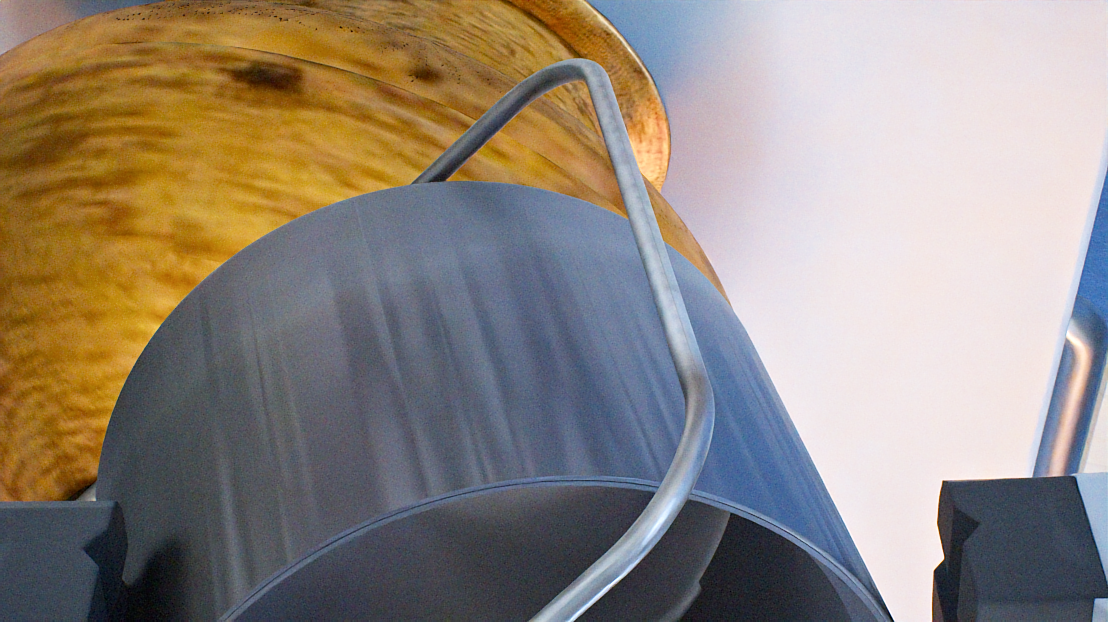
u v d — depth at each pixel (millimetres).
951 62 428
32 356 390
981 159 446
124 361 382
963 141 443
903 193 458
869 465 532
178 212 375
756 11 430
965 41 423
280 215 372
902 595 571
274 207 372
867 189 460
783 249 481
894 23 424
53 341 387
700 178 470
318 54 380
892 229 467
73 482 401
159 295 377
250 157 374
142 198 376
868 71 435
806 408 521
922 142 446
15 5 481
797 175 462
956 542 189
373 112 376
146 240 376
